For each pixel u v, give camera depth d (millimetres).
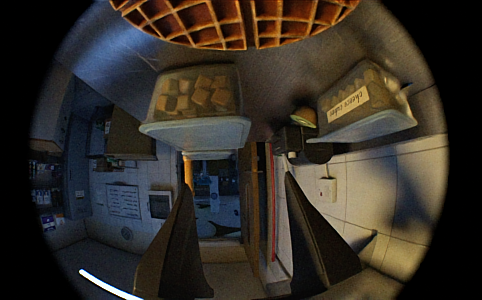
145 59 123
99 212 1853
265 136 554
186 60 142
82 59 72
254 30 92
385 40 62
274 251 991
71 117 1326
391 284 100
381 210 242
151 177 2046
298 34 90
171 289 54
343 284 205
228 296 1210
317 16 67
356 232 322
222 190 11623
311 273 58
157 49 113
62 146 851
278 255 1000
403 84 114
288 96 243
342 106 168
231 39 100
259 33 95
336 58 126
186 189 101
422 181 121
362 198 323
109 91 158
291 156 411
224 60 150
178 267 68
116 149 975
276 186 1126
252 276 1620
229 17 79
